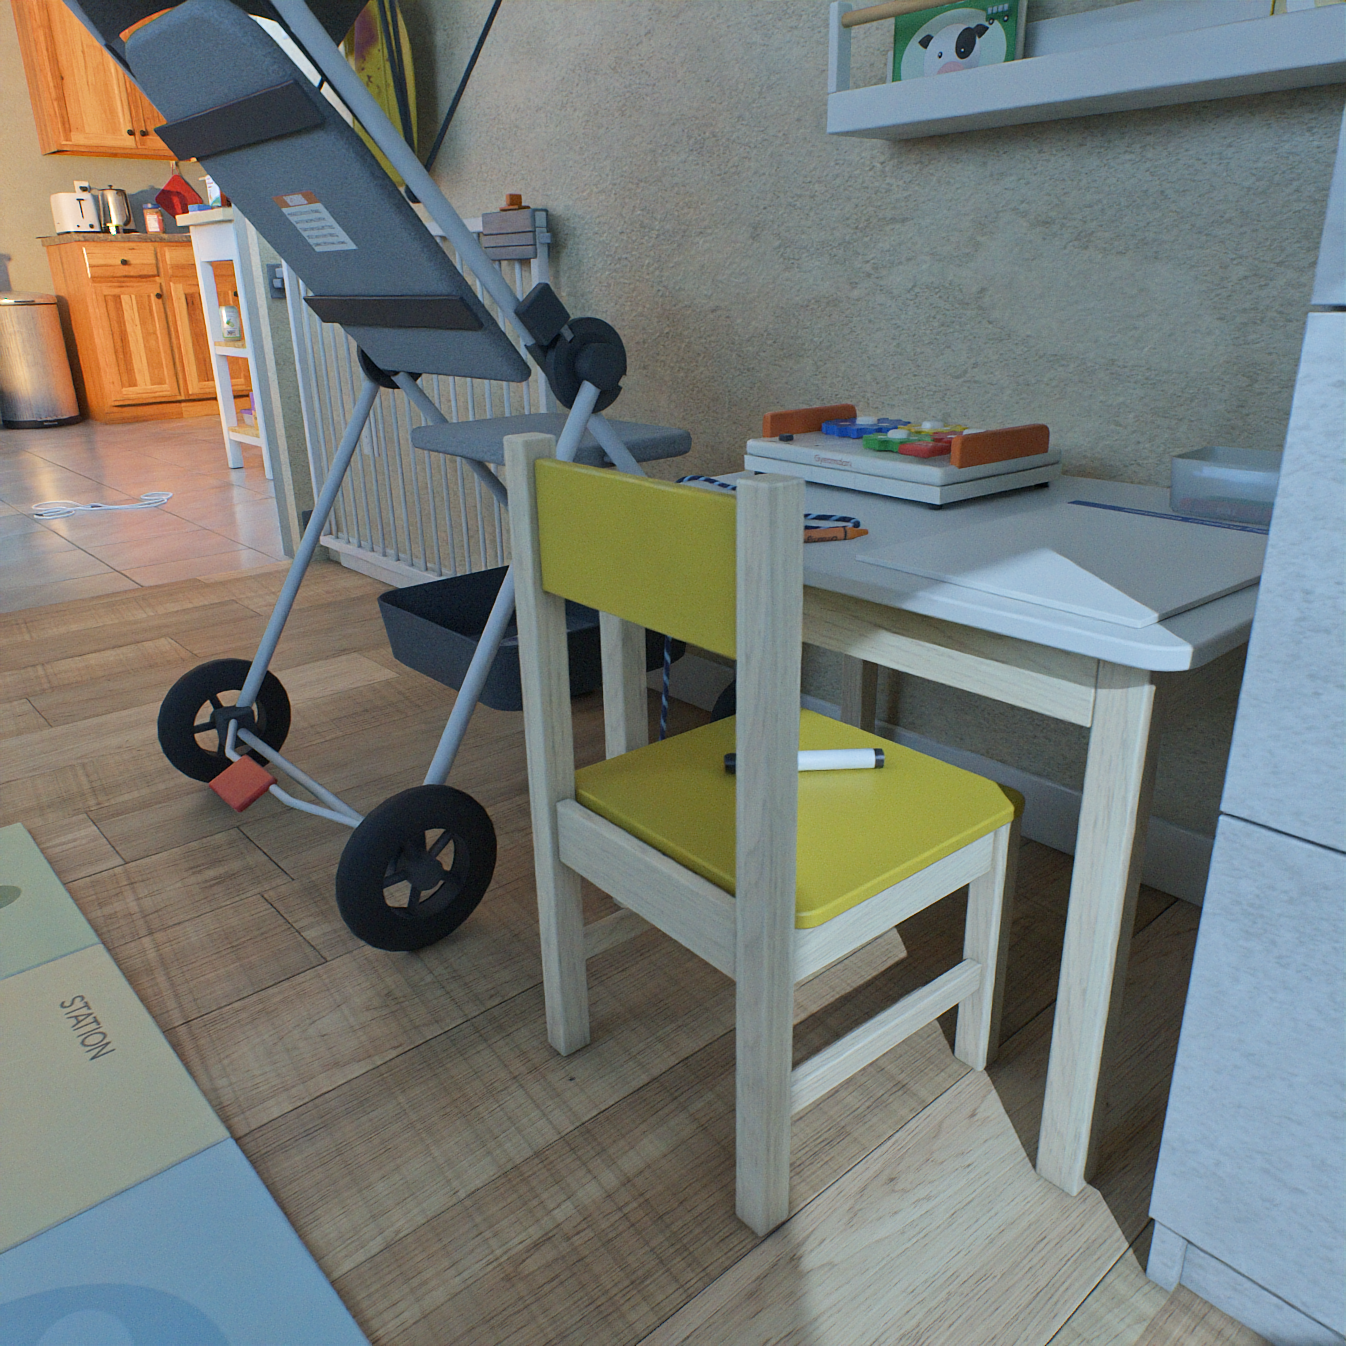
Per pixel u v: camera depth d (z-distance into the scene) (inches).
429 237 41.28
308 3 48.54
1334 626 20.93
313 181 41.66
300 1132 34.79
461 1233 30.96
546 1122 34.99
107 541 116.96
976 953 35.49
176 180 232.77
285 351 99.75
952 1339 27.59
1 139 211.52
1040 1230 30.67
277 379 99.90
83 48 206.42
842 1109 35.26
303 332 97.09
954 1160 33.15
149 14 45.05
